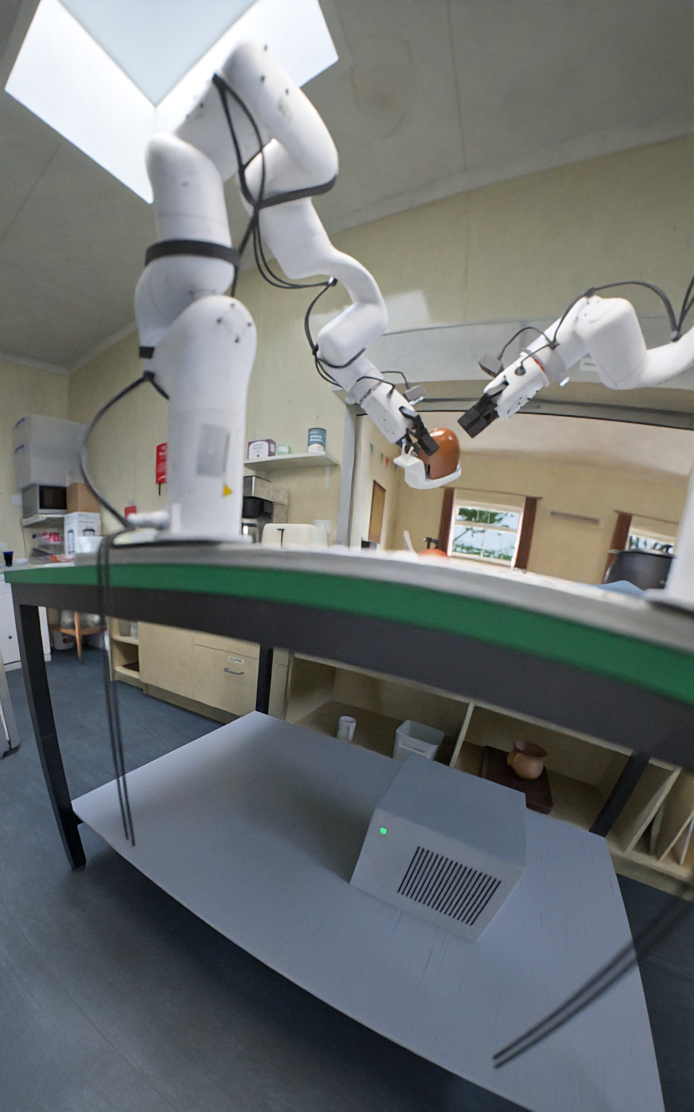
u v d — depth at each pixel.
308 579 0.274
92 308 1.722
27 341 1.985
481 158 0.553
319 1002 0.714
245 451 1.942
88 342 2.155
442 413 3.343
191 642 1.952
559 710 0.194
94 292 1.555
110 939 0.843
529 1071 0.364
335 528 1.810
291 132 0.158
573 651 0.172
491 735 1.637
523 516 4.244
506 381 0.396
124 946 0.829
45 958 0.764
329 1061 0.587
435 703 1.785
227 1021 0.672
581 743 1.345
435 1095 0.495
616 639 0.152
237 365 0.305
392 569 0.244
